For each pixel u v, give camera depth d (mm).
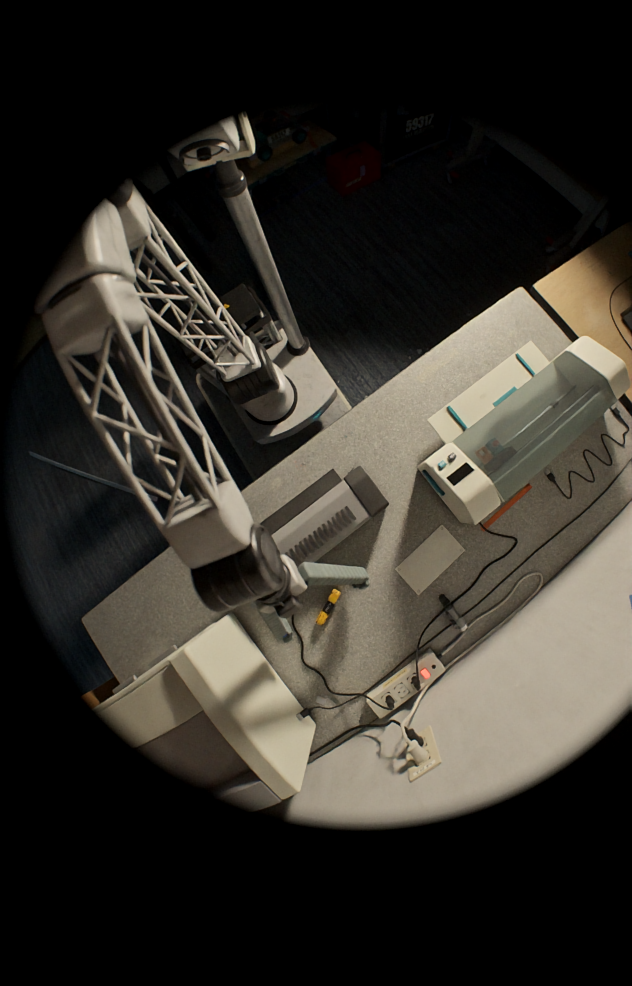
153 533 1568
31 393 1698
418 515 834
